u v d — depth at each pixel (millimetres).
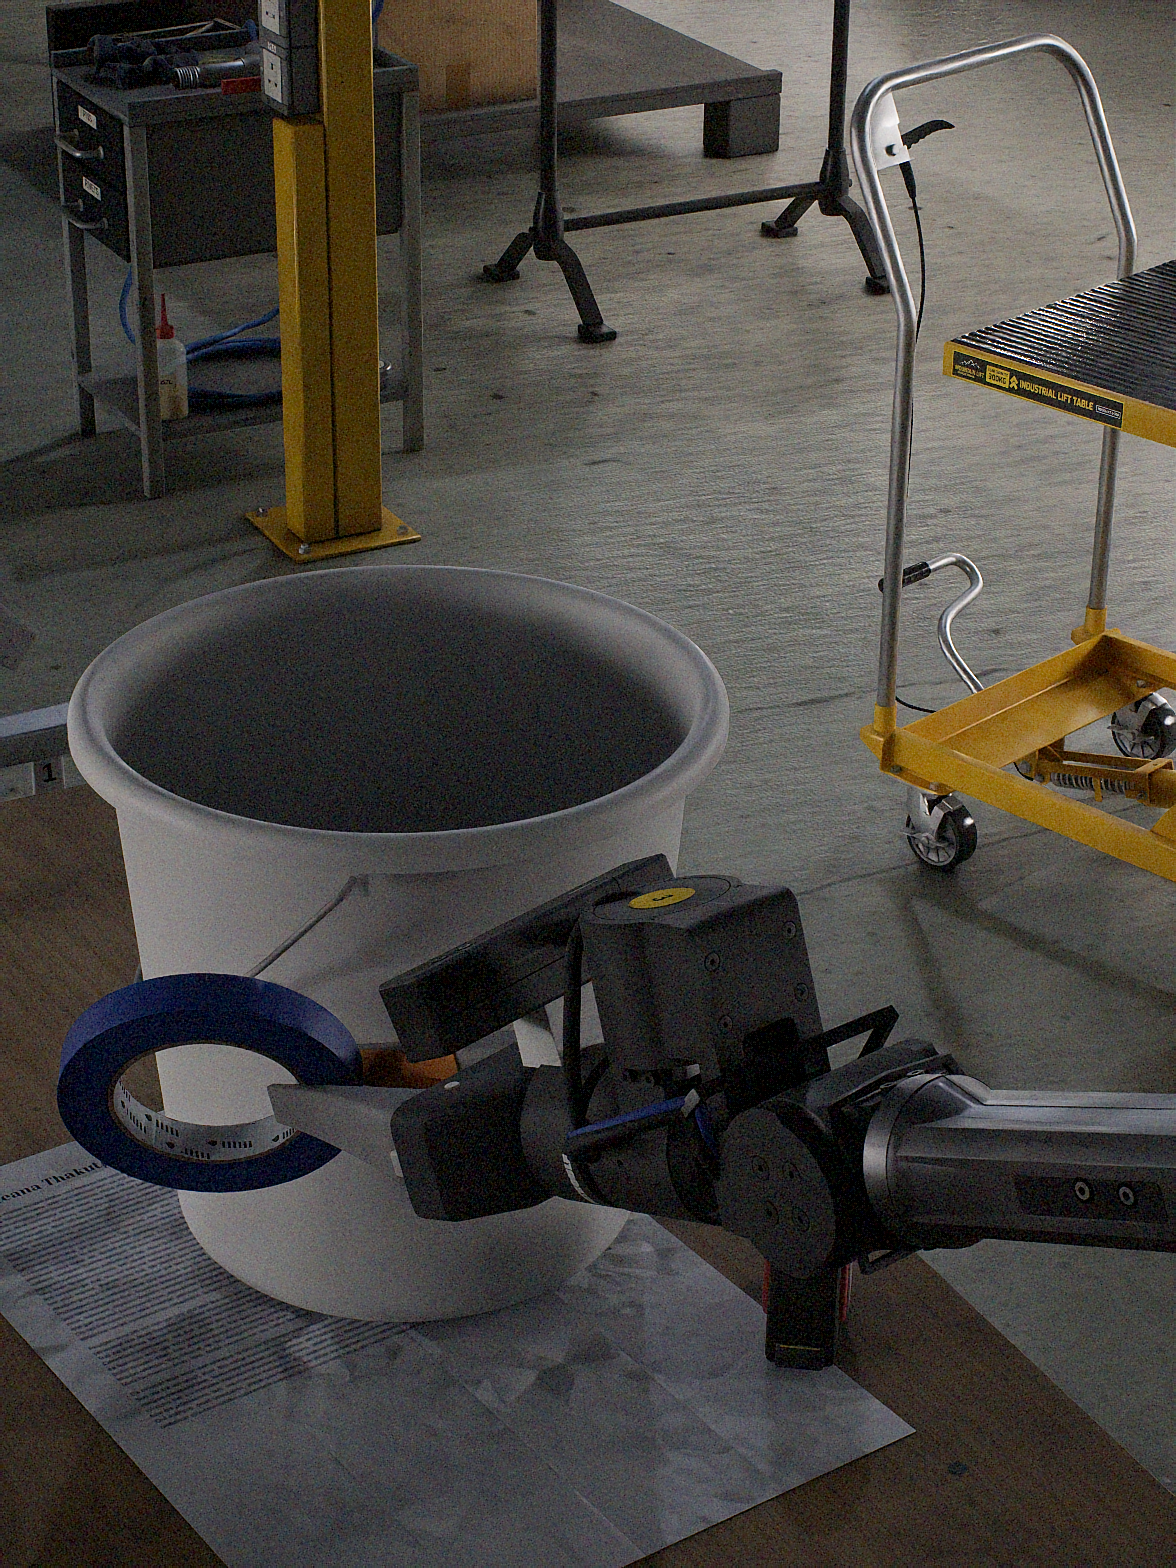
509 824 1363
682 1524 1390
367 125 4320
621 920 1098
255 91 4350
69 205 4679
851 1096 1036
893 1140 1015
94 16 6357
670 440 4935
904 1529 1389
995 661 4231
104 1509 1397
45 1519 1391
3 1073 1708
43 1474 1417
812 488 4765
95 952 1822
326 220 4352
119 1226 1584
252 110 4534
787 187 5619
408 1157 1178
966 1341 1507
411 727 1628
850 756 3981
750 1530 1388
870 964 3530
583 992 1167
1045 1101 999
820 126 6495
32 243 5779
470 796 1639
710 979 1074
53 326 5382
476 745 1628
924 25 7233
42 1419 1451
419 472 4810
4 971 1803
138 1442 1436
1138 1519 1396
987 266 5702
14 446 4893
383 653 1613
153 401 4645
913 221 5934
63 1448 1433
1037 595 4423
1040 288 5596
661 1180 1113
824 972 3514
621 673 1566
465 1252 1486
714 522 4646
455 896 1381
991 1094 1027
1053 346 3416
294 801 1627
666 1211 1127
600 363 5240
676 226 5897
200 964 1435
